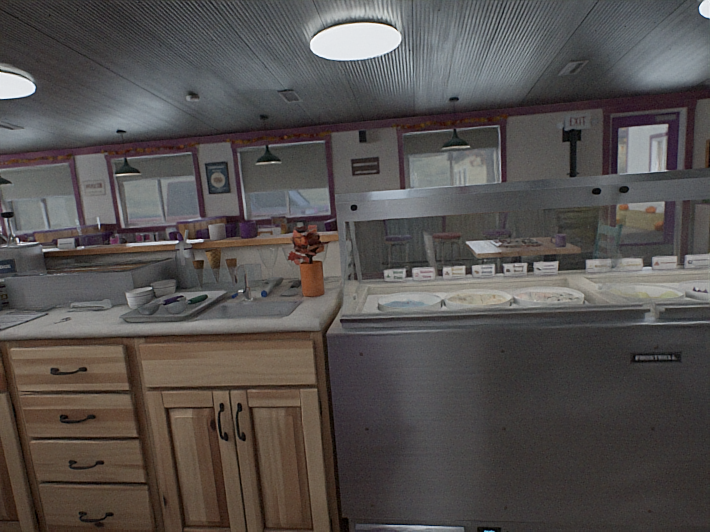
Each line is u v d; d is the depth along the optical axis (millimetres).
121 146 6612
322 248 1602
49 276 1729
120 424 1460
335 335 1300
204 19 3238
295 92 4799
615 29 3775
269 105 5253
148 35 3421
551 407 1266
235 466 1435
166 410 1442
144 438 1483
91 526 1546
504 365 1261
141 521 1517
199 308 1463
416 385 1303
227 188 6542
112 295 1711
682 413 1224
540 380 1256
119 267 1853
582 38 3911
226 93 4762
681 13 3543
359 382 1323
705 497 1257
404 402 1317
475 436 1309
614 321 1223
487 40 3834
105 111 5139
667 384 1215
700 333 1182
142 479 1487
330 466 1417
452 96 5276
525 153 5967
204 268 2043
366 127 6140
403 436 1336
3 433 1523
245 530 1473
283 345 1344
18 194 6988
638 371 1219
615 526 1305
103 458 1491
